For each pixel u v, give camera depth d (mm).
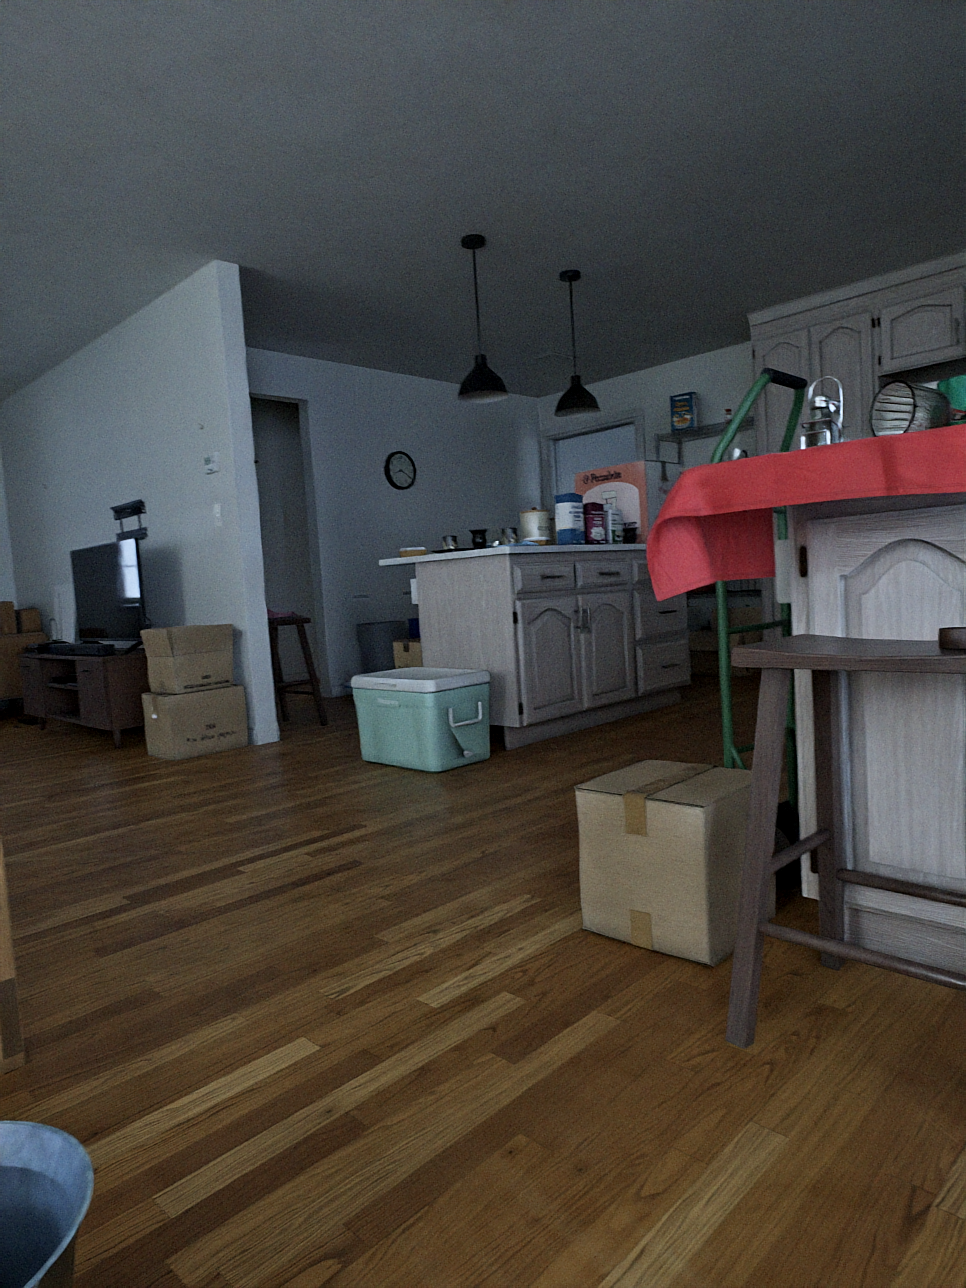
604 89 2861
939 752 1382
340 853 2393
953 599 1344
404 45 2562
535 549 3688
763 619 5671
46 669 5019
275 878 2216
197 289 4227
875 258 4639
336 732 4482
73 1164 788
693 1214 967
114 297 4487
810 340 5249
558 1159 1073
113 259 3997
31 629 6153
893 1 2505
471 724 3448
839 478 1104
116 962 1755
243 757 3943
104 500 5321
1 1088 1315
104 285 4312
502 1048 1337
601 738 3843
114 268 4104
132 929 1929
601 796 1687
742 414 1948
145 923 1960
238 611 4259
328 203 3566
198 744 4040
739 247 4352
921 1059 1236
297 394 5798
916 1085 1176
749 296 5151
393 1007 1491
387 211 3677
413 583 4063
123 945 1841
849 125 3202
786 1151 1061
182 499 4569
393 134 3059
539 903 1927
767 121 3135
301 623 4594
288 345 5545
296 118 2916
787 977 1507
